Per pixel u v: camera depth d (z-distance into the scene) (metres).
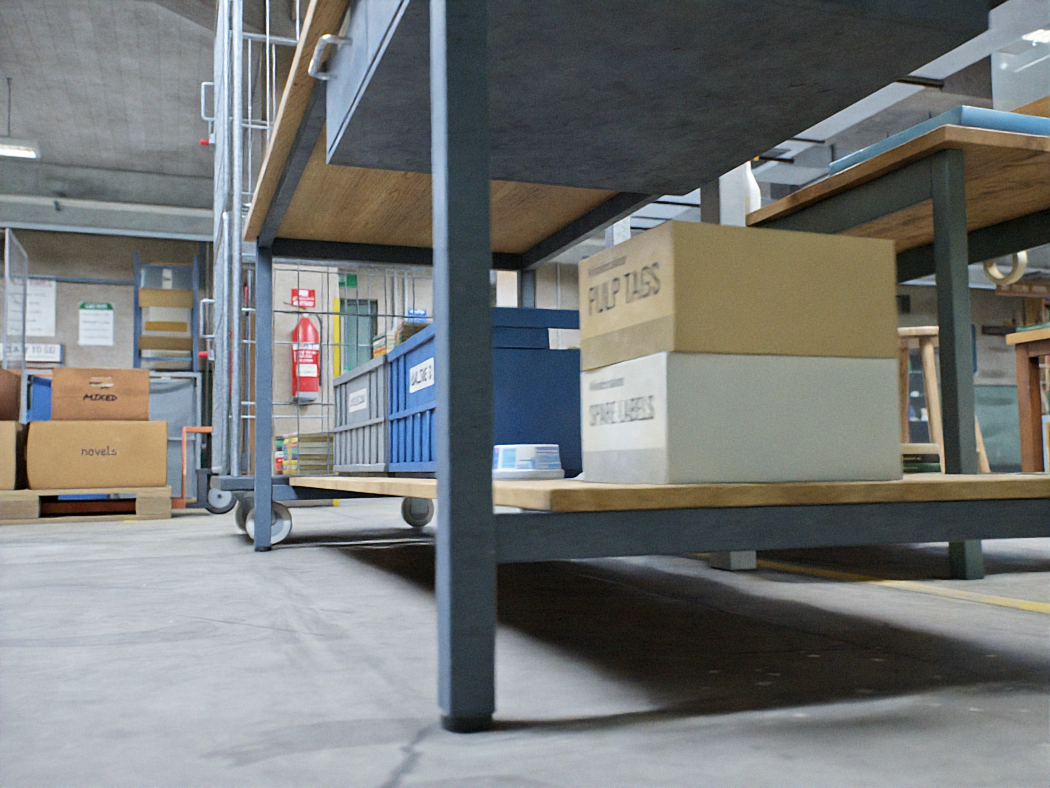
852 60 1.134
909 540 0.936
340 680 0.971
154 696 0.920
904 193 1.867
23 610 1.528
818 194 2.065
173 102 8.285
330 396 5.584
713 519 0.866
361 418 2.279
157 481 4.415
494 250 2.800
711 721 0.796
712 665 1.015
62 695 0.935
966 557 1.718
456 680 0.771
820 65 1.145
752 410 0.911
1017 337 3.965
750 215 2.305
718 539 0.866
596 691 0.905
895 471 0.961
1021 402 3.968
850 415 0.948
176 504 4.541
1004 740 0.739
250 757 0.718
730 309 0.902
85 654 1.143
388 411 2.043
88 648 1.182
